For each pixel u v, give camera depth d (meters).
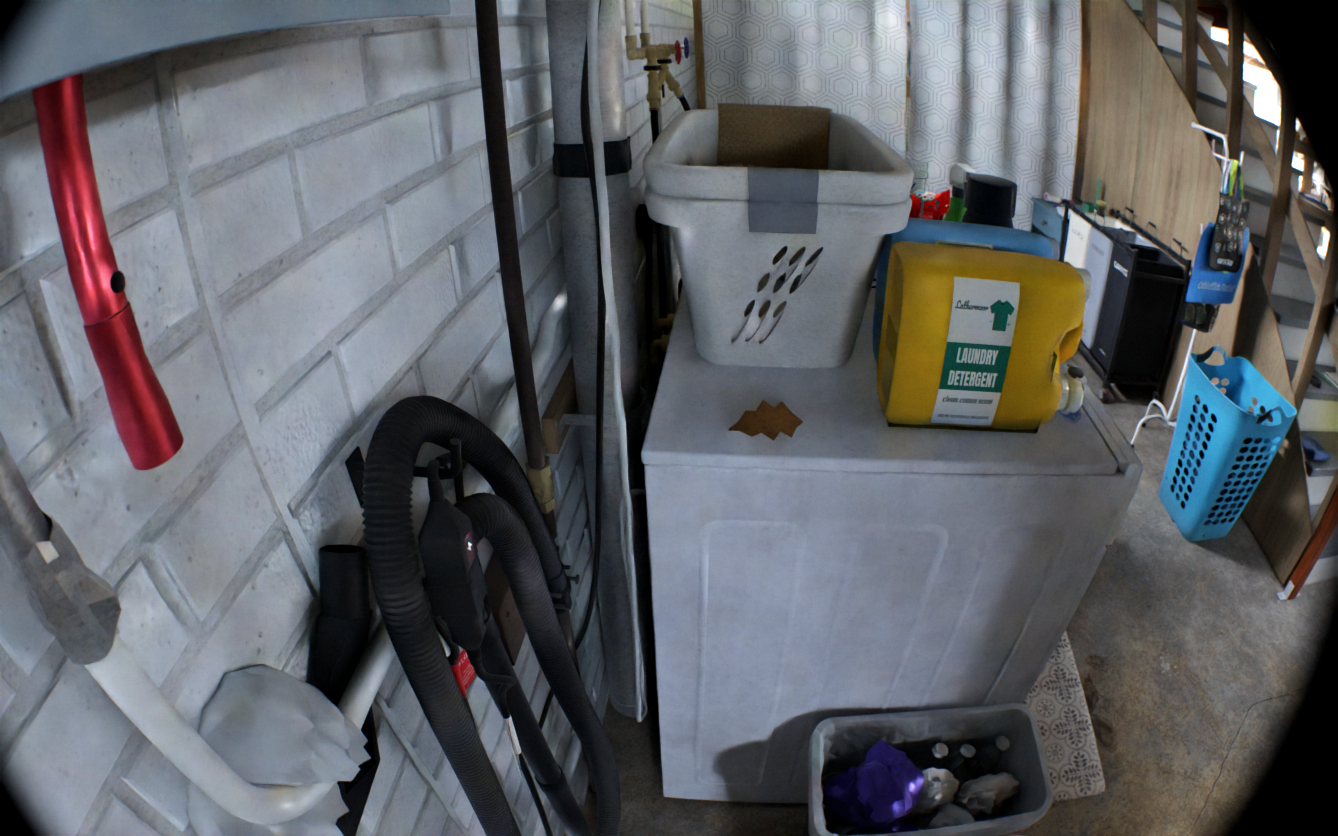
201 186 0.308
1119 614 1.570
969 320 0.714
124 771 0.229
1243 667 1.233
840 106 3.383
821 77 3.302
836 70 3.279
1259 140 1.543
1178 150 2.128
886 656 0.953
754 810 1.289
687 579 0.918
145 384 0.199
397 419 0.471
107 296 0.178
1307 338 1.360
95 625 0.173
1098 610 1.605
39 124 0.136
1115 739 1.219
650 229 1.386
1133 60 2.345
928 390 0.772
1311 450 1.418
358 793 0.435
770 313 0.905
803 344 0.931
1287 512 1.450
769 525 0.842
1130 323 2.385
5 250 0.174
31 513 0.148
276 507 0.402
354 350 0.492
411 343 0.587
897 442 0.795
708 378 0.957
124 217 0.252
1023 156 3.273
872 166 0.936
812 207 0.767
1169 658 1.374
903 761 0.902
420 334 0.604
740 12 3.163
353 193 0.469
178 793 0.263
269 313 0.383
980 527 0.795
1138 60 2.295
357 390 0.499
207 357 0.326
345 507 0.483
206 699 0.307
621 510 0.976
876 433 0.815
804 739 1.107
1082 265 2.781
